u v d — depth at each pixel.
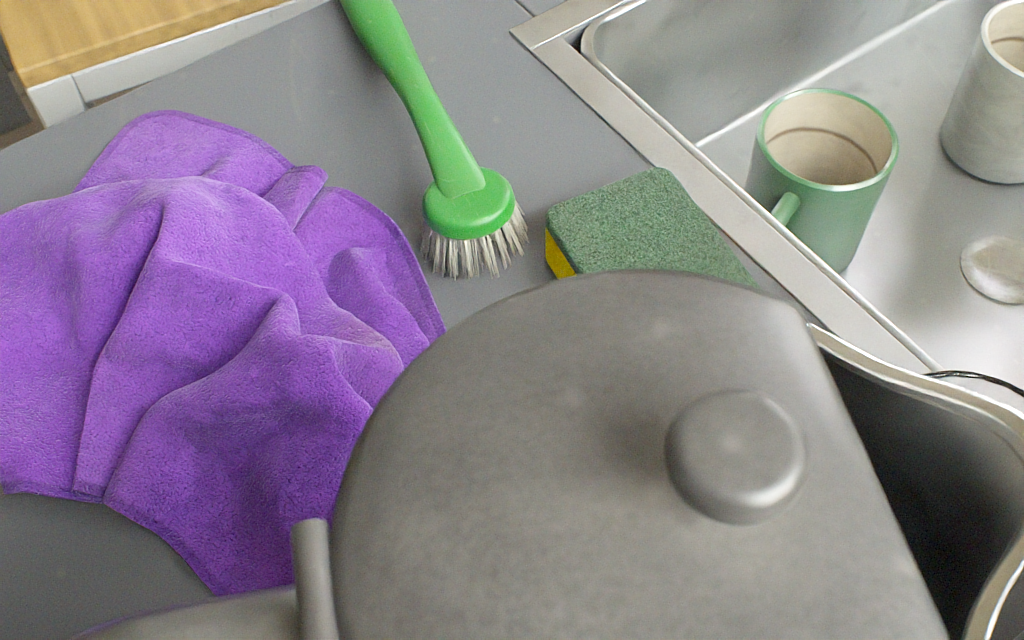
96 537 0.427
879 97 0.779
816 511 0.190
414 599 0.183
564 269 0.480
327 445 0.419
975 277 0.686
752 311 0.218
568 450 0.196
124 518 0.432
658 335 0.212
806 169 0.703
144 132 0.549
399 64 0.534
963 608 0.206
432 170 0.490
